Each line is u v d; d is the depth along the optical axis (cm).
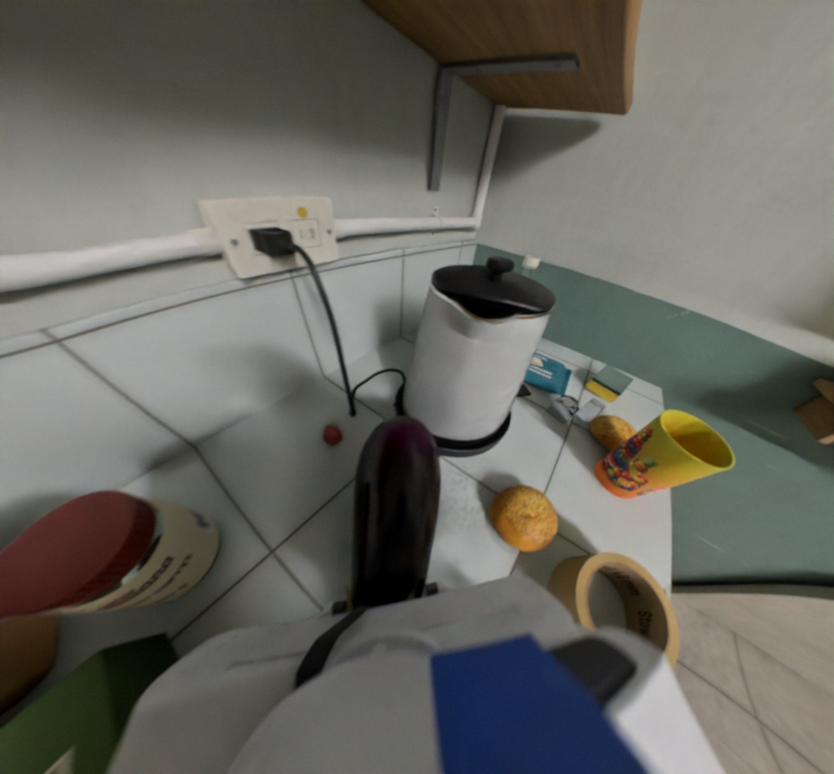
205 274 20.0
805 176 22.8
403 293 43.2
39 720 9.4
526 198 43.2
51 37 9.5
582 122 31.9
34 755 9.0
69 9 9.5
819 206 23.3
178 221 16.5
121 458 20.7
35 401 14.1
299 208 20.8
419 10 15.8
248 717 6.1
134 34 10.6
